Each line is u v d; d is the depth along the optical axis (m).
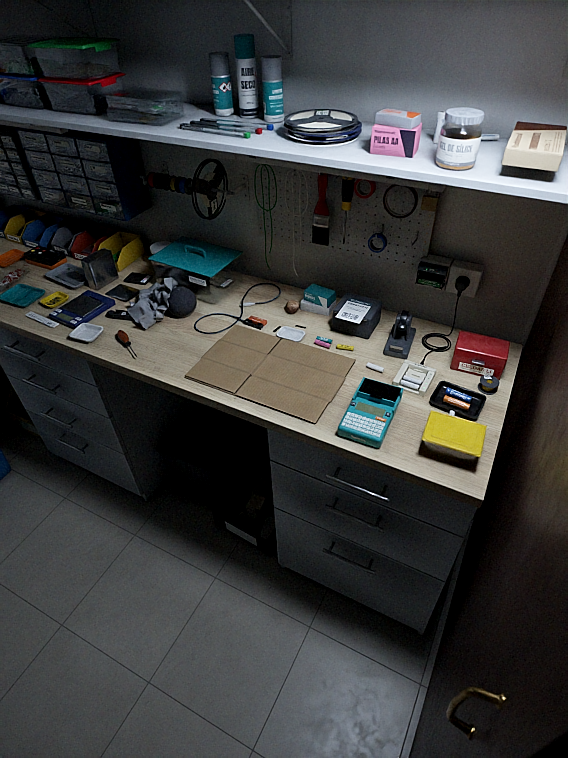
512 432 1.564
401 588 1.502
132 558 1.915
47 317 1.593
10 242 2.010
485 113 1.115
